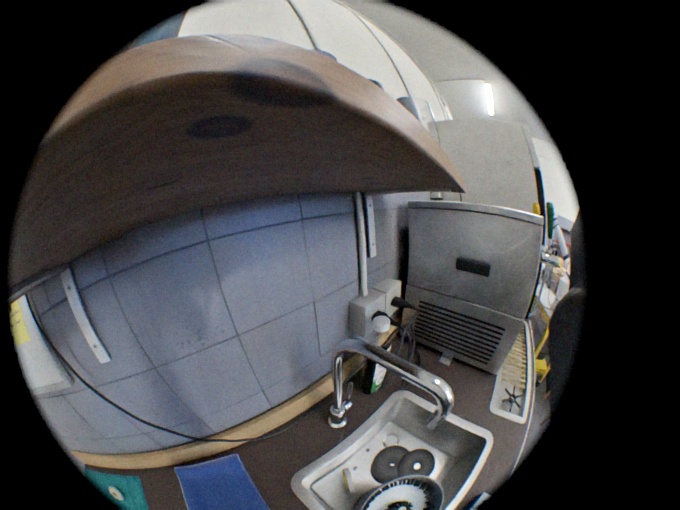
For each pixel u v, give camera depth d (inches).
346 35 7.27
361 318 15.03
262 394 12.63
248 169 3.52
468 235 11.54
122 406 6.00
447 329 15.72
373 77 11.90
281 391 13.73
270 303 11.33
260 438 10.60
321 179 6.30
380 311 15.48
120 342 6.25
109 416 5.04
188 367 8.93
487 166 14.04
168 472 6.47
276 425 13.47
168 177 2.38
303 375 14.75
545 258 4.71
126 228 4.81
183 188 3.41
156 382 7.72
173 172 2.26
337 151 3.06
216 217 8.39
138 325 6.91
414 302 19.28
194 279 8.43
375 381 14.41
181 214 7.33
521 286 7.10
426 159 3.11
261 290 10.79
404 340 21.55
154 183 2.33
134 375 6.79
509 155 8.57
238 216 9.03
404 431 14.02
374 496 5.49
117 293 6.00
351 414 13.82
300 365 14.20
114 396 5.69
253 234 9.75
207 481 6.84
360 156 3.43
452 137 17.10
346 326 16.47
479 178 16.65
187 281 8.23
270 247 10.51
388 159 3.57
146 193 2.60
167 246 7.29
